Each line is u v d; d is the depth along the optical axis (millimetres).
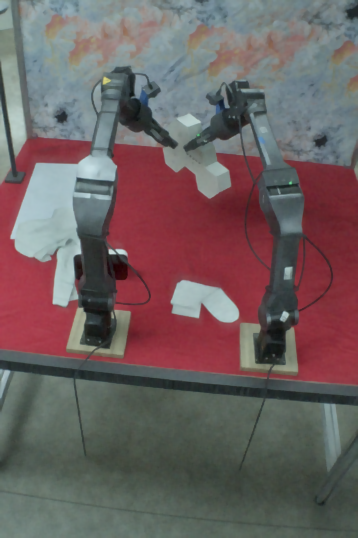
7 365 1301
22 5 1692
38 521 1745
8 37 4889
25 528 1723
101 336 1279
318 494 1834
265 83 1817
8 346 1313
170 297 1467
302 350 1355
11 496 1802
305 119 1897
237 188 1862
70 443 1972
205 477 1903
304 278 1550
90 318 1264
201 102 1890
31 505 1785
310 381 1287
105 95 1147
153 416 2080
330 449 1771
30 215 1692
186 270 1548
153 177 1882
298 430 2063
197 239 1651
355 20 1634
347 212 1798
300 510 1823
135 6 1671
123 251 1455
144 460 1941
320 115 1880
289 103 1860
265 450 1994
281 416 2108
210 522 1780
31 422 2025
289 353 1324
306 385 1280
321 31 1671
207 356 1327
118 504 1811
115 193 1103
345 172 1982
